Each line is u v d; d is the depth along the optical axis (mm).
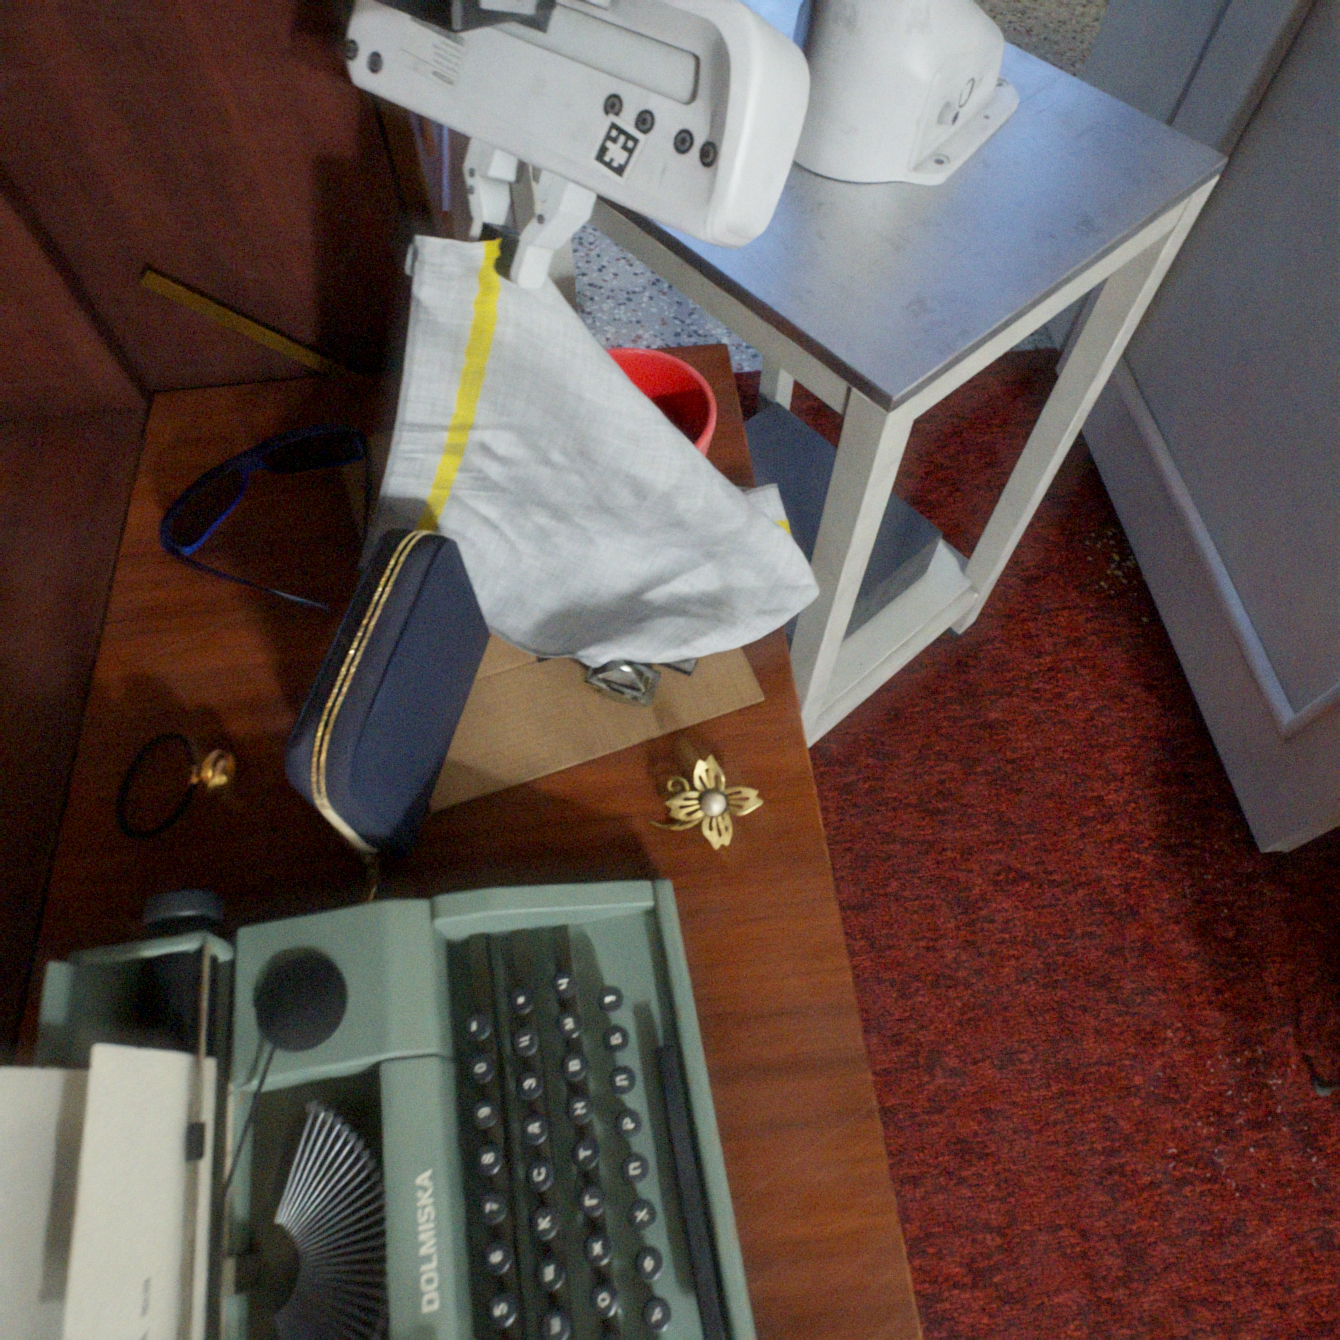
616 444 483
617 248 1934
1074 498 1611
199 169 574
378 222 619
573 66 344
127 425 703
